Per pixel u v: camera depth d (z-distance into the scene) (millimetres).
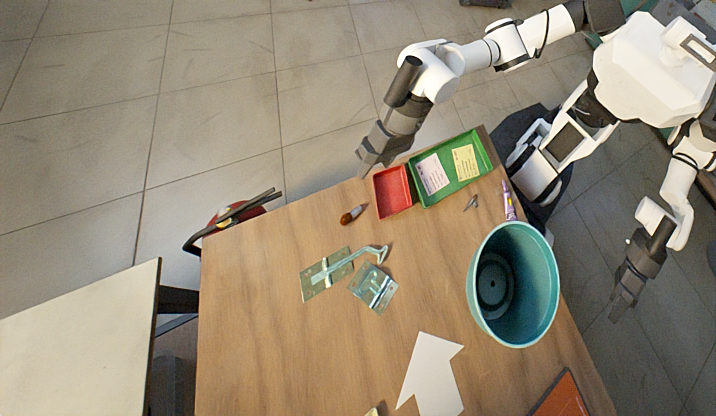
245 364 480
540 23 787
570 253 1416
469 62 647
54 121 1087
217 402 448
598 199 1651
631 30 760
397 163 766
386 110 566
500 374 576
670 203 857
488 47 710
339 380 504
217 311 506
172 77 1317
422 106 564
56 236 916
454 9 2266
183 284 946
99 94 1186
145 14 1451
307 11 1794
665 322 1360
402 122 558
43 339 430
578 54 2431
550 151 1064
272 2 1750
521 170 1023
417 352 557
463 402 536
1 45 1174
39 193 961
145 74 1288
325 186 1254
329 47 1688
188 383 740
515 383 575
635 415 1113
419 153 775
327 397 487
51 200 961
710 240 1724
